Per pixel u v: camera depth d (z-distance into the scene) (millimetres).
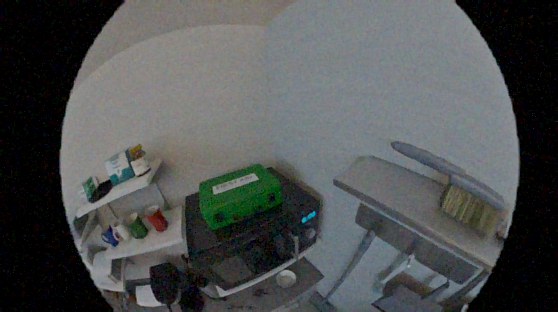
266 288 677
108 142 243
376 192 197
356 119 335
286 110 582
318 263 760
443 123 153
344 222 479
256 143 721
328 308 761
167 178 494
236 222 410
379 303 253
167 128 441
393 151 274
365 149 340
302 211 450
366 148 336
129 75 231
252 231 381
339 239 527
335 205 499
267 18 483
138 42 180
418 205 150
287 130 622
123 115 277
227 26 409
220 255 305
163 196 495
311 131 496
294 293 642
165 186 494
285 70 500
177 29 281
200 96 486
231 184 459
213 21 359
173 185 520
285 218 426
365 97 292
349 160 395
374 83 258
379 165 275
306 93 454
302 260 877
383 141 290
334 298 728
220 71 494
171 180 509
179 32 296
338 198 476
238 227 391
